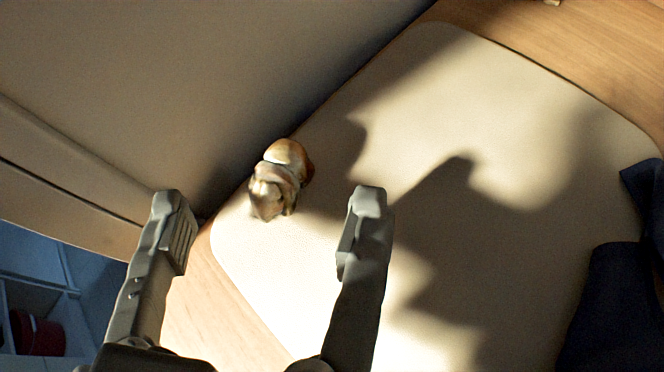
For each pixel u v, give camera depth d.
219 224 0.201
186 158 0.192
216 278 0.190
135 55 0.130
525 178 0.160
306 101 0.243
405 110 0.199
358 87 0.217
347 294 0.109
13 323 1.006
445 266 0.154
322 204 0.187
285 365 0.157
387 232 0.132
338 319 0.101
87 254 1.444
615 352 0.102
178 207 0.153
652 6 0.182
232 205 0.205
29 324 0.963
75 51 0.108
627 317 0.112
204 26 0.147
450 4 0.238
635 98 0.159
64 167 0.121
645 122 0.151
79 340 1.098
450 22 0.229
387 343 0.146
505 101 0.182
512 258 0.145
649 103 0.154
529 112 0.175
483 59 0.200
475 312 0.140
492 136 0.175
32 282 1.084
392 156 0.188
